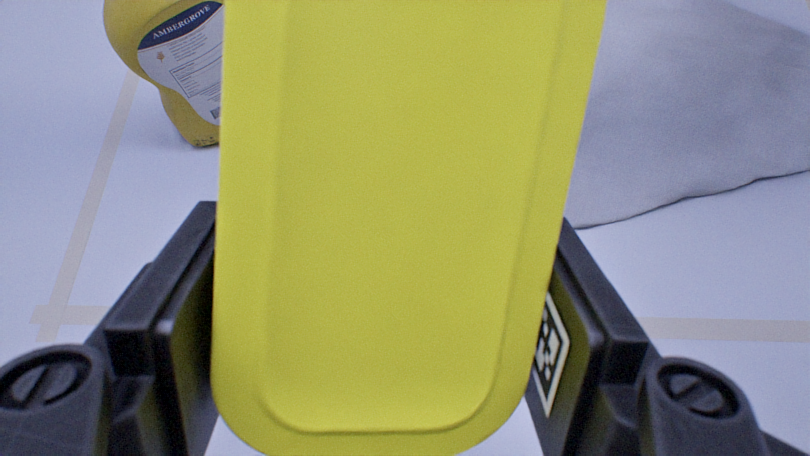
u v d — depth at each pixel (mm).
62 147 493
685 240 413
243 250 76
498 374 91
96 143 492
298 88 71
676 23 510
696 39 499
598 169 442
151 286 72
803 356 370
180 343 71
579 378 75
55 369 63
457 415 91
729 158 439
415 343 86
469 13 73
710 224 418
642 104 470
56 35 559
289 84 71
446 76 75
